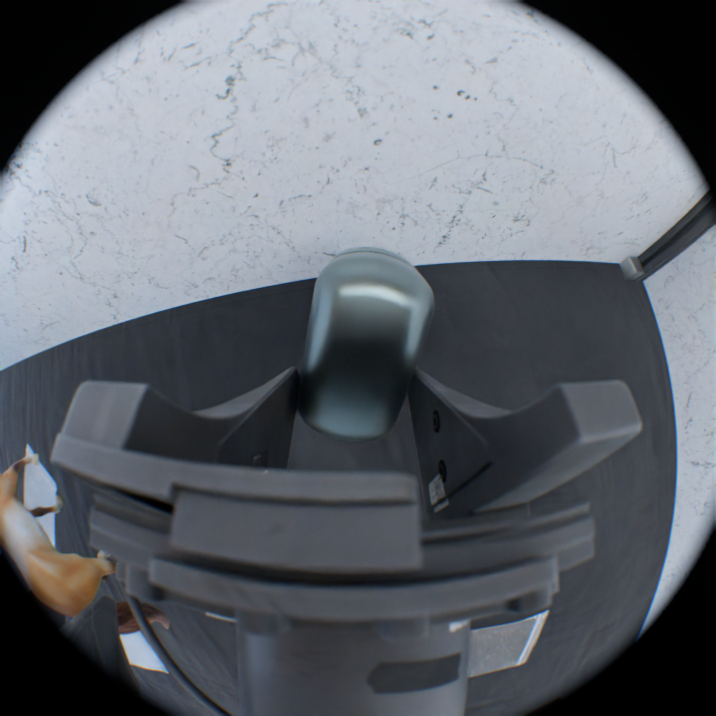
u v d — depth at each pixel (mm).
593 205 192
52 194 96
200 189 155
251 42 68
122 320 292
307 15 58
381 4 54
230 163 142
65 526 231
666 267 238
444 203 207
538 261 301
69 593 73
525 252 285
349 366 125
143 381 278
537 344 278
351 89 107
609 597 194
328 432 142
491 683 177
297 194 182
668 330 259
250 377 277
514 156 153
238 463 76
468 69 90
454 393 104
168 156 121
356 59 88
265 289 297
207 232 199
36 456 160
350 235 238
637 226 210
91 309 247
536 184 179
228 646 205
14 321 192
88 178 105
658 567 188
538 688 157
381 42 78
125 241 175
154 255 204
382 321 115
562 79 77
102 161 100
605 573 207
